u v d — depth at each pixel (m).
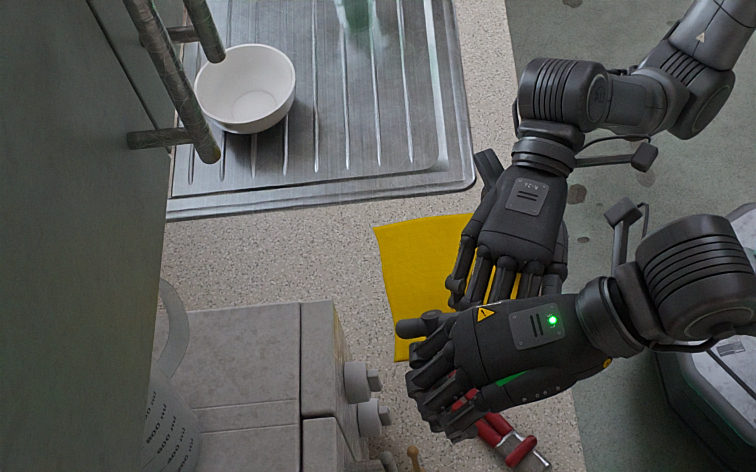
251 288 1.139
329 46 1.351
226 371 0.785
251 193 1.215
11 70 0.349
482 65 1.292
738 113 2.302
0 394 0.316
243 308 0.816
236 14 1.409
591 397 1.953
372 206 1.185
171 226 1.204
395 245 1.148
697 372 1.691
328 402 0.761
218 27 1.398
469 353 0.709
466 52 1.308
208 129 0.463
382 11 1.377
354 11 1.384
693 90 1.117
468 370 0.706
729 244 0.643
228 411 0.765
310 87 1.313
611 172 2.252
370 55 1.332
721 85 1.125
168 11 0.570
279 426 0.753
